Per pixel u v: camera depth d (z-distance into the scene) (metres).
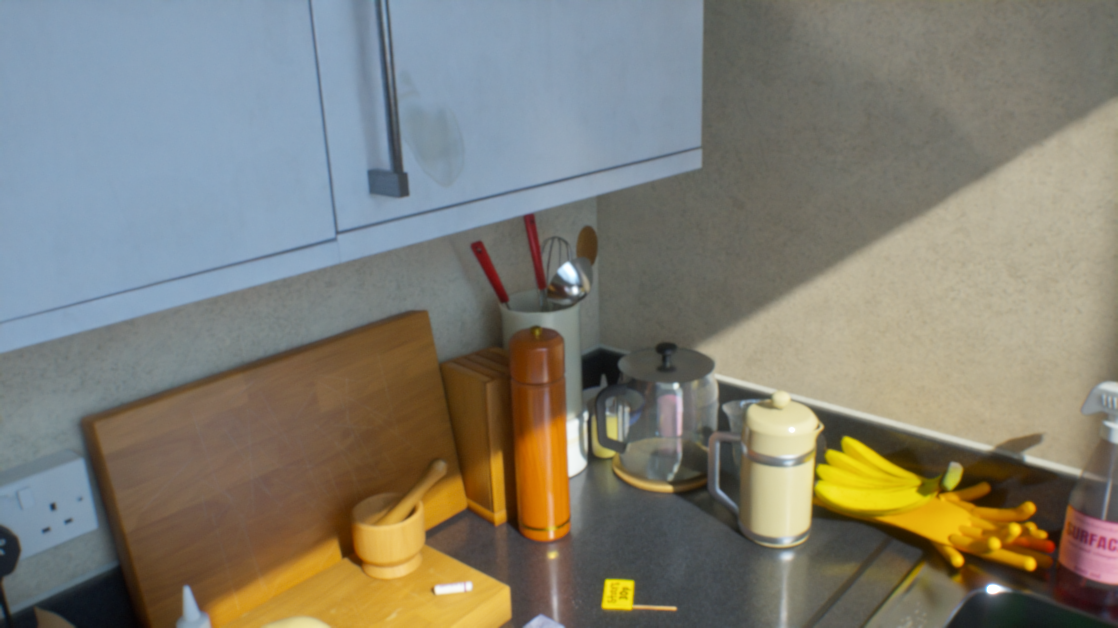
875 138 1.242
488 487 1.290
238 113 0.724
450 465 1.314
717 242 1.454
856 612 1.092
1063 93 1.080
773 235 1.384
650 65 1.119
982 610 1.123
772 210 1.374
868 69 1.224
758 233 1.401
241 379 1.076
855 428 1.356
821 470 1.273
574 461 1.426
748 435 1.203
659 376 1.343
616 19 1.054
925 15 1.159
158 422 1.005
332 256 0.820
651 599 1.129
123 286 0.676
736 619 1.087
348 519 1.189
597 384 1.668
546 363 1.177
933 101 1.179
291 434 1.126
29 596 0.989
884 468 1.264
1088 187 1.088
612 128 1.086
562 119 1.016
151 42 0.661
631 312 1.611
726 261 1.452
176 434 1.020
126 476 0.981
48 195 0.625
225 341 1.109
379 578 1.107
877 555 1.200
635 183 1.140
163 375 1.057
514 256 1.466
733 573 1.175
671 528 1.281
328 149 0.797
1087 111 1.068
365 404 1.205
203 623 0.880
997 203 1.160
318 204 0.798
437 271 1.348
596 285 1.642
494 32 0.916
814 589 1.138
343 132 0.804
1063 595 1.100
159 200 0.686
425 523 1.282
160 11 0.662
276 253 0.784
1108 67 1.043
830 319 1.358
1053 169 1.108
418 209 0.884
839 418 1.370
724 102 1.380
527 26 0.949
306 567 1.144
